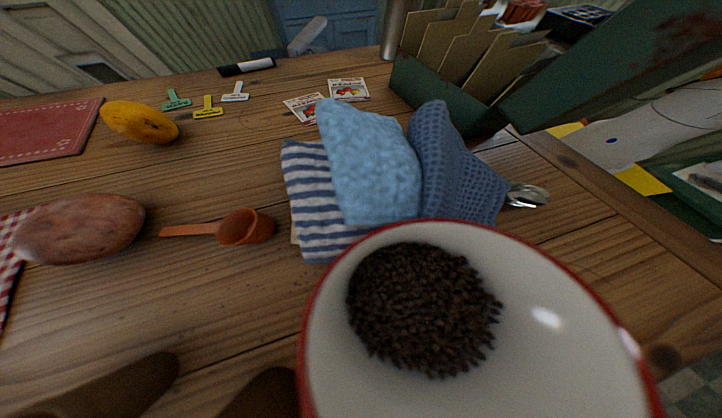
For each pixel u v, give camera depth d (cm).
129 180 20.9
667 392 62.8
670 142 25.1
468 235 11.2
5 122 25.3
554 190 20.2
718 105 20.3
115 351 13.3
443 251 14.2
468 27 20.7
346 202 11.3
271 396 10.1
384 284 13.6
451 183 14.4
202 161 22.3
